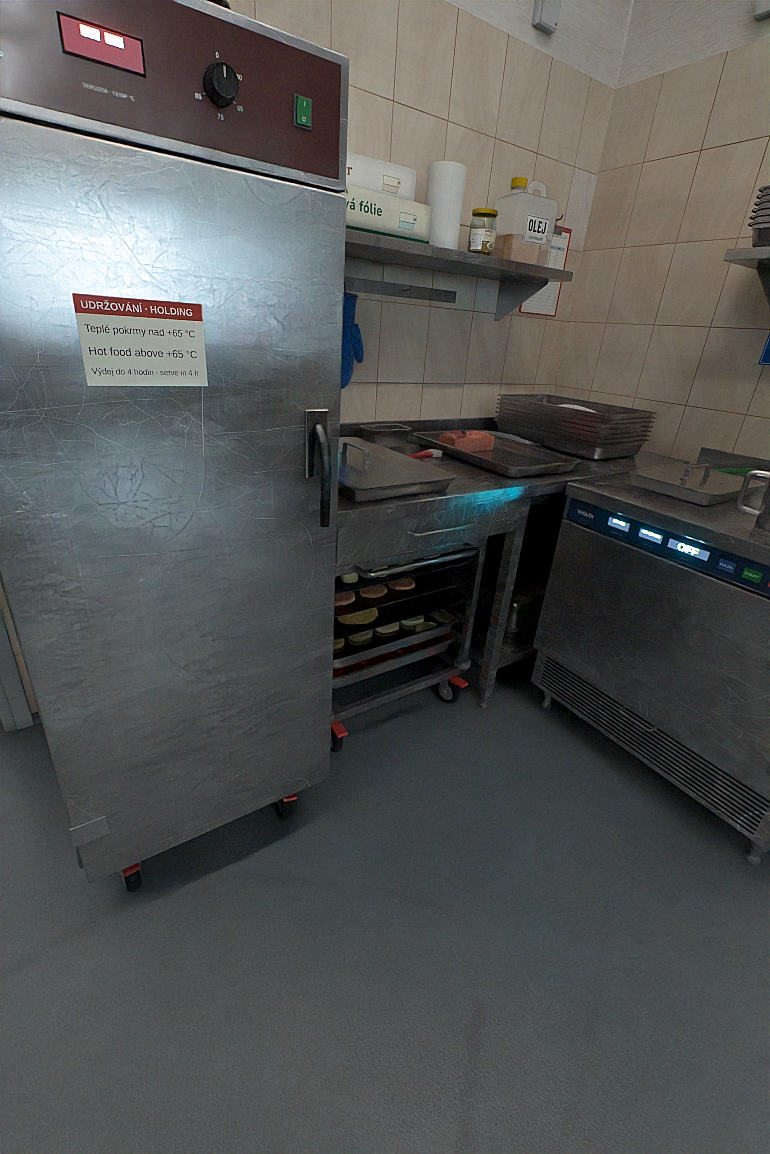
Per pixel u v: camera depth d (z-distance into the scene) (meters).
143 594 0.846
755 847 1.372
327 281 0.808
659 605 1.361
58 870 1.244
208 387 0.774
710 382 1.861
